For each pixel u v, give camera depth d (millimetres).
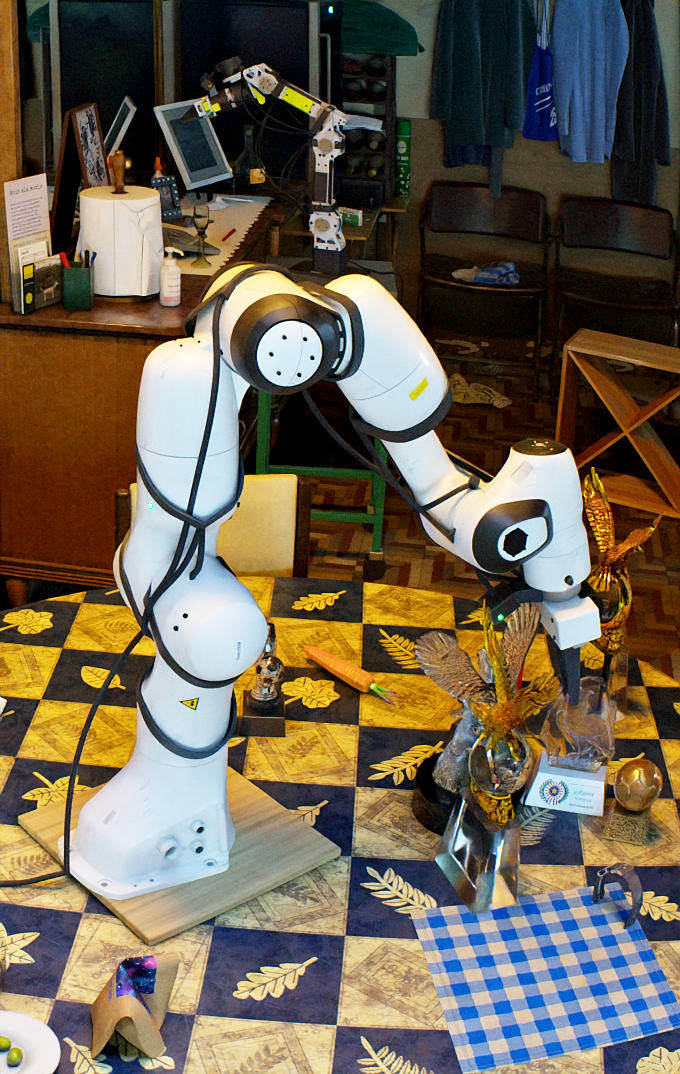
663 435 4969
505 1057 1278
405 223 5786
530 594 1607
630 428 4280
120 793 1619
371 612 2228
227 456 1450
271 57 4792
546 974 1392
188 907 1553
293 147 4885
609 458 4767
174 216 4244
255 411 4408
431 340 5939
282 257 4008
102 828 1602
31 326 3264
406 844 1653
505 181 5556
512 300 5739
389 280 3753
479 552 1527
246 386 1449
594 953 1412
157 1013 1382
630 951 1403
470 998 1375
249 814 1717
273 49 4777
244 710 1918
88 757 1879
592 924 1461
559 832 1640
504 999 1365
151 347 3197
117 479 3353
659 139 5033
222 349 1418
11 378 3348
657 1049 1240
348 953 1473
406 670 2050
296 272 3825
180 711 1551
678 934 1414
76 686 2056
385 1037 1337
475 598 3828
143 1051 1335
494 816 1492
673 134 5190
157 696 1556
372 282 1422
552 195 5501
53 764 1867
